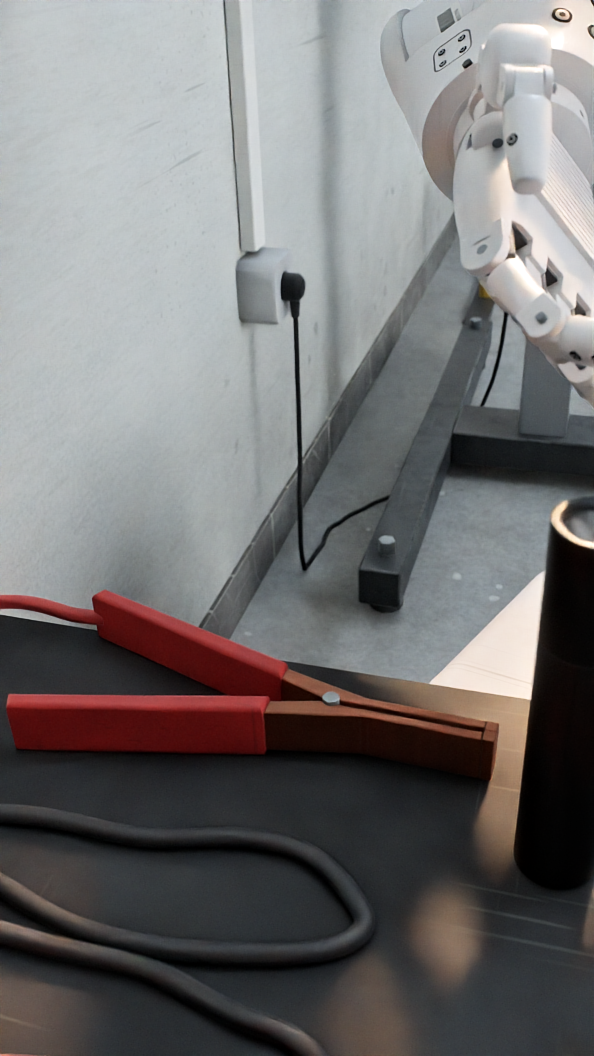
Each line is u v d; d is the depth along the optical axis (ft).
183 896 0.970
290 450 5.268
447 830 1.027
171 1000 0.874
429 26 1.417
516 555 5.093
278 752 1.134
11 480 2.705
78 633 1.338
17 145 2.540
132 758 1.134
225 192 3.959
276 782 1.094
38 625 1.357
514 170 0.927
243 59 3.791
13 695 1.126
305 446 5.544
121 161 3.092
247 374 4.470
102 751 1.145
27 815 1.044
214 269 3.944
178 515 3.882
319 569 5.056
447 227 9.405
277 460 5.064
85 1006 0.872
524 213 1.073
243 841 1.008
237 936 0.929
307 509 5.567
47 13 2.594
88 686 1.244
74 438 3.015
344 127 5.560
